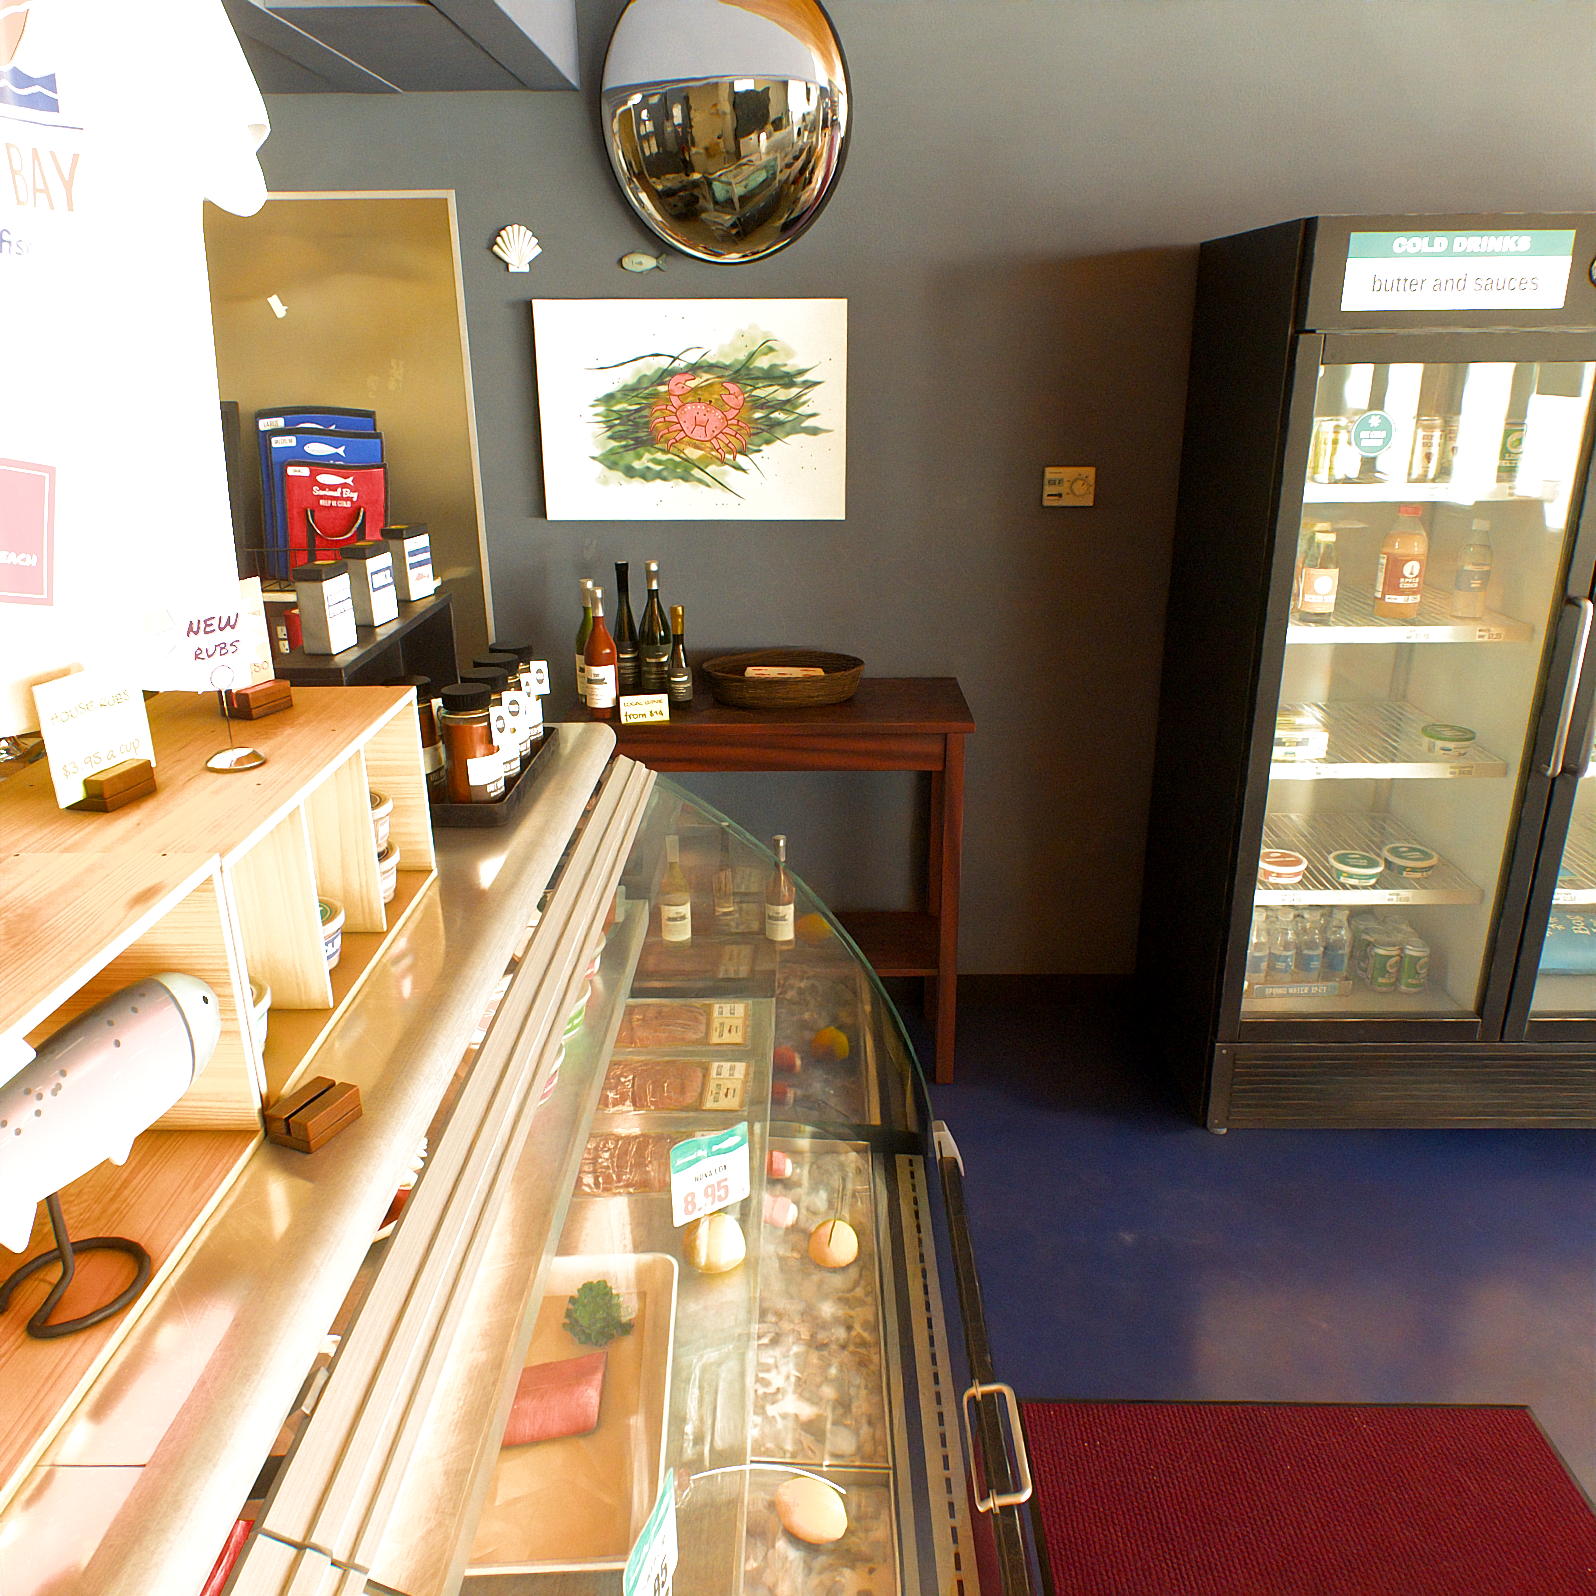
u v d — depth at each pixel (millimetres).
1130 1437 2212
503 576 3260
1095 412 3104
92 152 889
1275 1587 1945
